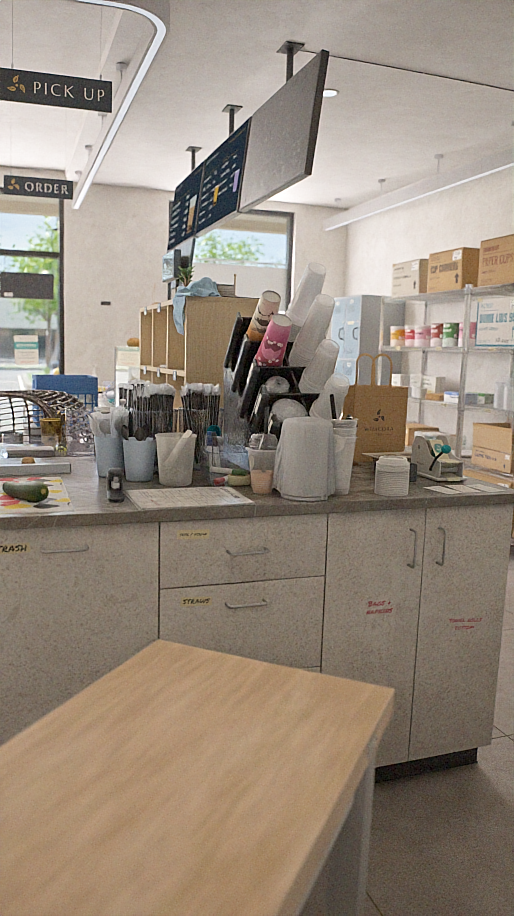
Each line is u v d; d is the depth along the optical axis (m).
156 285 7.006
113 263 6.841
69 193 4.791
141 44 3.063
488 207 5.312
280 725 1.033
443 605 2.031
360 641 1.958
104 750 0.953
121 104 3.671
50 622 1.670
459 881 1.725
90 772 0.901
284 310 7.563
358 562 1.917
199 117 4.674
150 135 5.100
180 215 5.565
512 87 3.947
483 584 2.066
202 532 1.759
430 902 1.655
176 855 0.754
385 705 1.100
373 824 1.942
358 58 3.643
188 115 4.638
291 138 3.359
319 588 1.891
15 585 1.631
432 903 1.652
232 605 1.816
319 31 3.342
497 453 4.667
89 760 0.928
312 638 1.907
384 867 1.773
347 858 1.148
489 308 4.686
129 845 0.767
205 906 0.682
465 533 2.017
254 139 3.919
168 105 4.451
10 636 1.645
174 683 1.155
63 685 1.704
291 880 0.721
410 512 1.946
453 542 2.009
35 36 3.655
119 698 1.099
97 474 2.145
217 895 0.698
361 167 5.830
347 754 0.960
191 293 2.600
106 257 6.811
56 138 5.511
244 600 1.825
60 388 3.814
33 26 3.536
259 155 3.804
